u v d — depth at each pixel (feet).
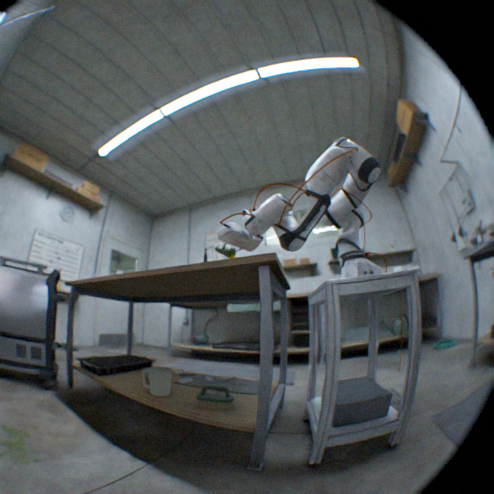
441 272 3.770
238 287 3.508
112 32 2.672
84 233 10.127
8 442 0.859
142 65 4.318
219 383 3.385
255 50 3.625
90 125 6.690
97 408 2.821
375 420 1.144
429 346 3.280
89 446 1.588
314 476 0.965
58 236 8.652
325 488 0.697
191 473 1.384
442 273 3.693
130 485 1.039
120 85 5.037
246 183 11.262
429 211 4.199
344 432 1.216
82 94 5.015
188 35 3.229
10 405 1.694
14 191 6.337
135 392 2.688
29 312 3.229
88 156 8.664
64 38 2.196
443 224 3.321
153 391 2.834
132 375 3.623
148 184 11.536
